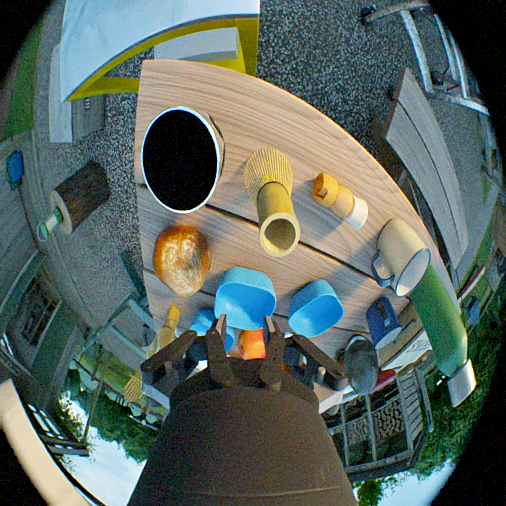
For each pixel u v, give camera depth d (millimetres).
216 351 97
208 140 127
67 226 686
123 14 87
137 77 602
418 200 763
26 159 659
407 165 360
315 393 69
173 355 95
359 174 172
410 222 187
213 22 136
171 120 118
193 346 120
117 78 274
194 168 141
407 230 159
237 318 300
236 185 204
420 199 752
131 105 692
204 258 230
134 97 667
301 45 499
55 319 2174
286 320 347
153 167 141
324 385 79
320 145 165
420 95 197
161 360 88
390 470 688
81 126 532
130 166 908
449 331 95
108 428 16855
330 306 293
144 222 244
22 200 989
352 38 390
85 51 101
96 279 1666
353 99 589
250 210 221
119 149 838
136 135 170
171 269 210
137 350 1133
